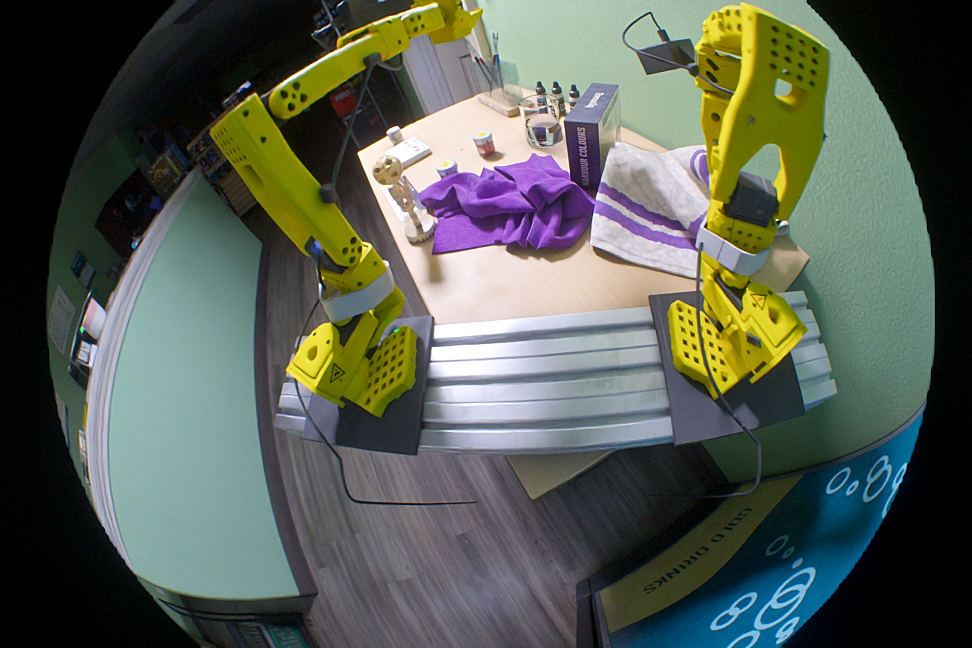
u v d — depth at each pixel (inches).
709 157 10.00
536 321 11.41
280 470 49.91
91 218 45.14
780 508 13.23
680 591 13.54
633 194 13.75
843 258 8.81
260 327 70.73
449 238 17.05
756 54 2.80
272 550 33.97
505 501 40.39
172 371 34.77
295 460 50.72
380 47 6.57
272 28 156.36
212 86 191.66
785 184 4.92
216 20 54.96
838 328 10.47
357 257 8.52
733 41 3.87
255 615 29.42
